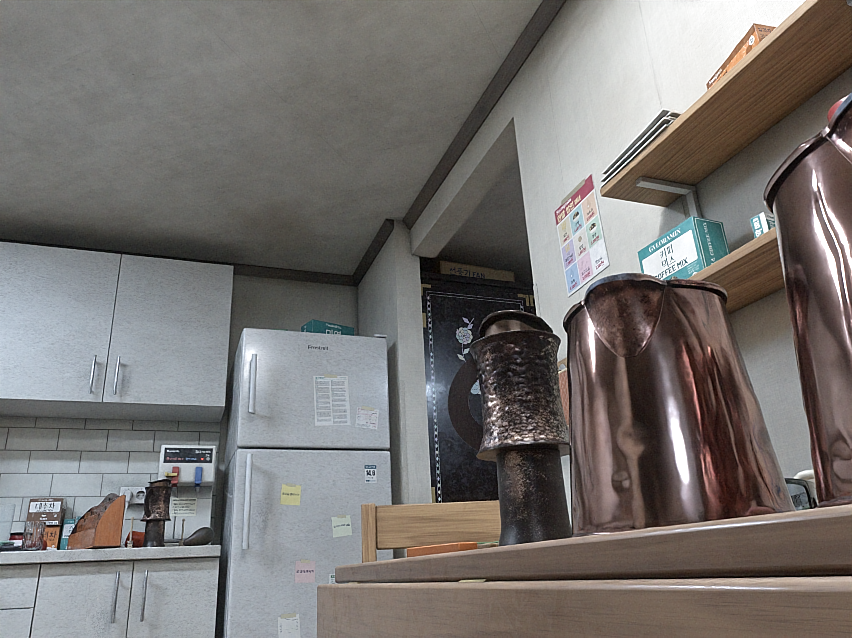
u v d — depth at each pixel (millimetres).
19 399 2666
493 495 2895
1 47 2037
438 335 3089
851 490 278
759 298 1166
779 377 1123
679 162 1268
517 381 691
